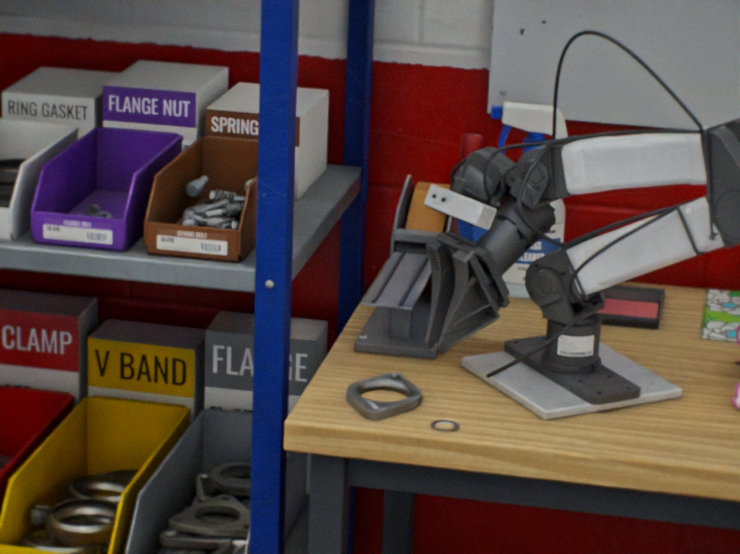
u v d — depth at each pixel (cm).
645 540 290.0
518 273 268.4
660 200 275.0
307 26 277.1
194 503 272.9
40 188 241.5
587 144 229.9
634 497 227.6
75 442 282.8
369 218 283.5
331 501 233.7
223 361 282.7
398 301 239.5
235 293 290.7
